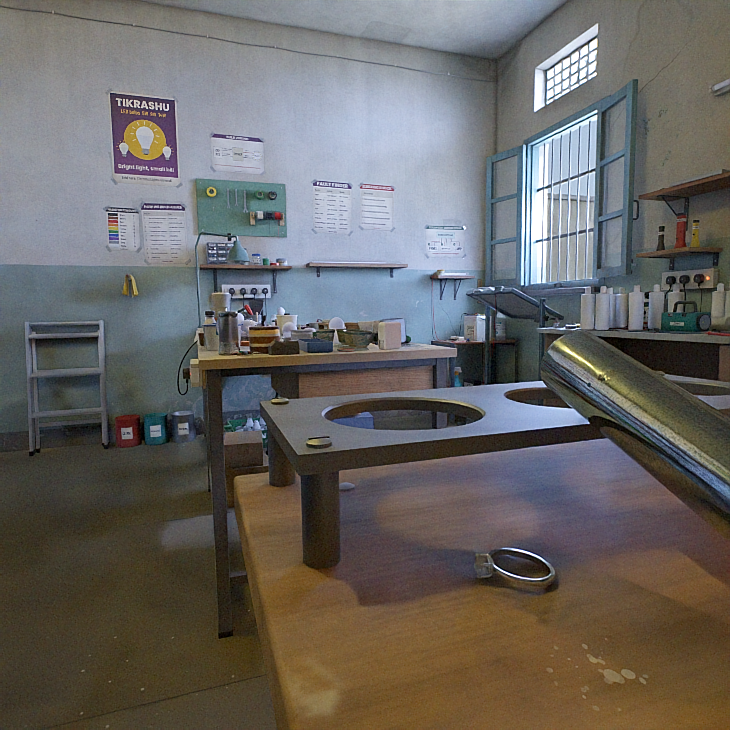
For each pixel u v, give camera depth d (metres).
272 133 3.573
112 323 3.354
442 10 3.391
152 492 2.450
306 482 0.147
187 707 1.111
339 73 3.686
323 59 3.640
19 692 1.163
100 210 3.271
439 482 0.220
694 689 0.099
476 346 4.263
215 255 3.386
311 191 3.698
